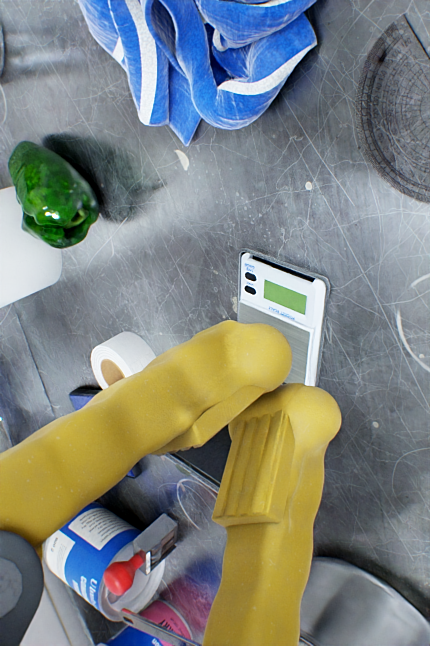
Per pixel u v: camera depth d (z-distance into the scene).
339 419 0.160
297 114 0.345
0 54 0.510
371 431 0.412
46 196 0.468
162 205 0.460
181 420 0.134
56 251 0.588
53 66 0.478
